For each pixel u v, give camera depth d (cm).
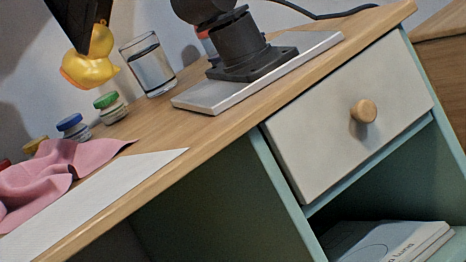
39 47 176.3
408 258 157.4
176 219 166.0
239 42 151.3
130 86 183.8
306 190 141.7
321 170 143.0
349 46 145.7
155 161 137.6
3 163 163.8
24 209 148.1
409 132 152.9
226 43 151.6
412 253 157.8
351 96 146.1
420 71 154.1
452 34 198.4
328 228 181.7
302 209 143.4
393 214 173.7
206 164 151.0
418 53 208.7
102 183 140.6
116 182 137.5
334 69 144.5
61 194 145.2
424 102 152.2
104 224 126.8
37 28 176.3
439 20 206.1
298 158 141.4
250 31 151.8
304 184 141.6
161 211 168.3
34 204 147.9
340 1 206.3
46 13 177.2
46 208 143.0
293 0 201.1
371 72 148.0
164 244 173.4
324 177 143.2
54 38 177.6
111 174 142.6
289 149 140.8
